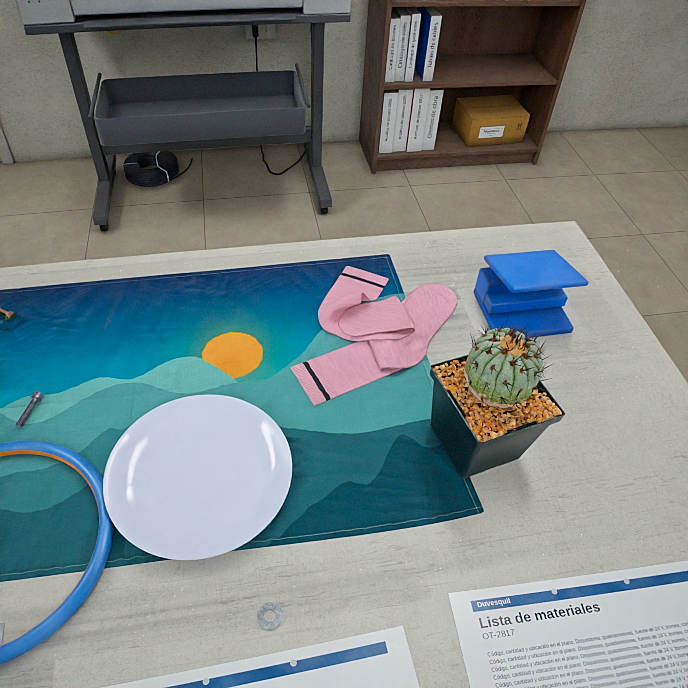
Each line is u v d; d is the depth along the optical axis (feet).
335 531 2.088
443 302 2.866
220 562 2.000
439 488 2.217
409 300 2.863
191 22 6.095
